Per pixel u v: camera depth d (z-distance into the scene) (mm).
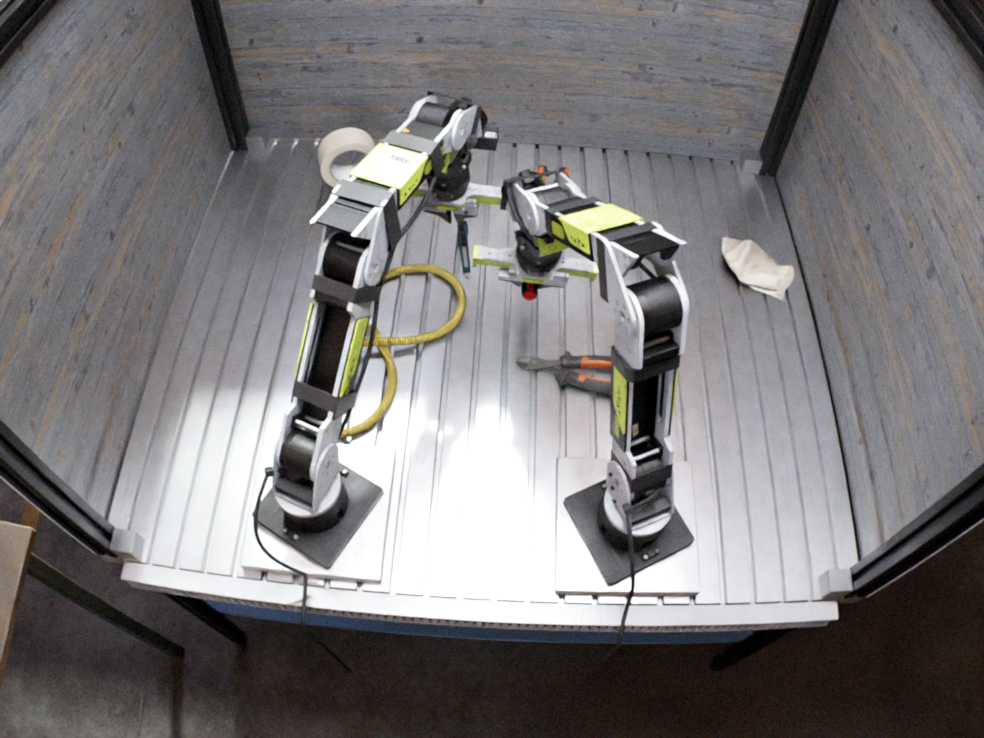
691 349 1206
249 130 1457
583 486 1050
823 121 1192
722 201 1411
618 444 868
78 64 832
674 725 1500
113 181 988
